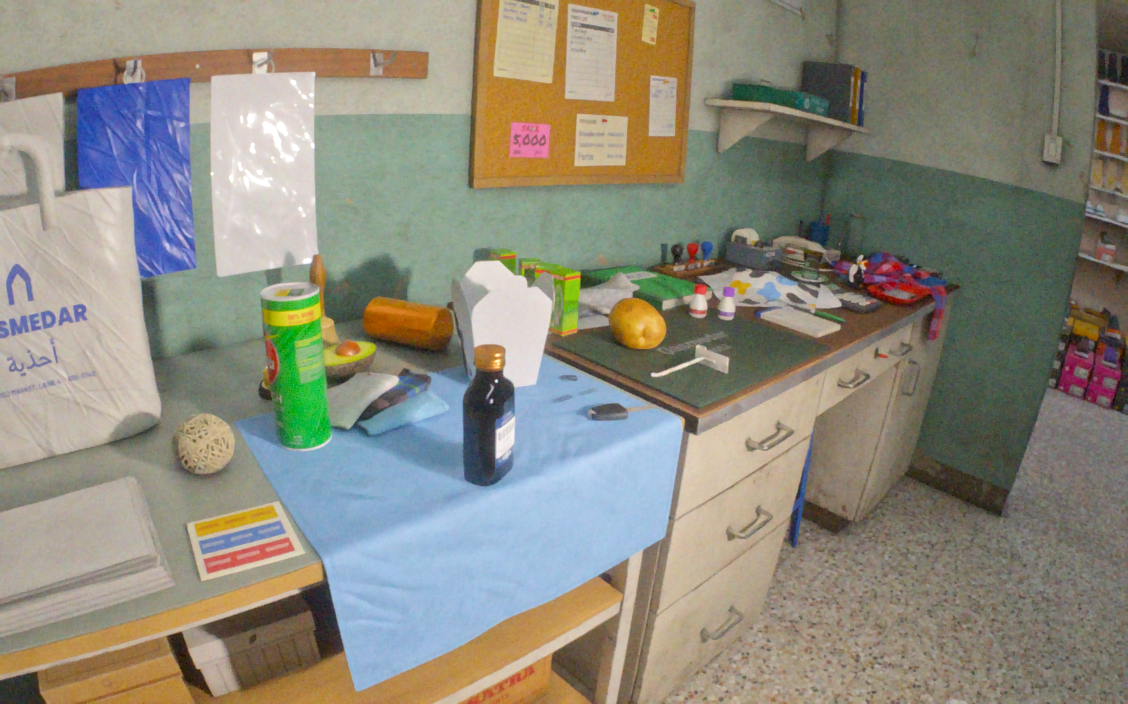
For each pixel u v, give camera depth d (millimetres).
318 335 641
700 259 1695
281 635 655
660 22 1369
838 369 1169
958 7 1601
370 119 1012
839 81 1768
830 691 1198
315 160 969
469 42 1087
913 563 1631
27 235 489
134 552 418
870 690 1184
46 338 535
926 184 1879
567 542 702
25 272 499
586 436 741
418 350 978
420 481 626
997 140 1637
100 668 493
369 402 735
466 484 627
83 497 470
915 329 1523
